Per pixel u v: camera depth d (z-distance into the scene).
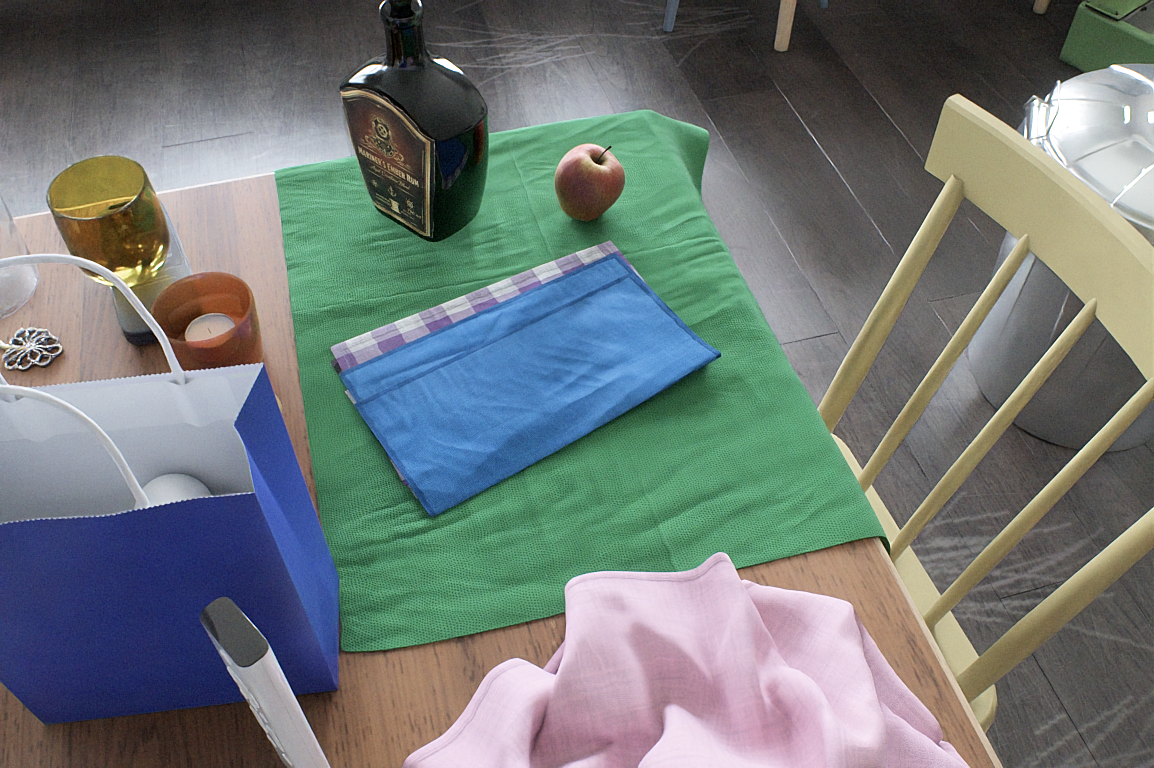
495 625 0.681
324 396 0.804
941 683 0.658
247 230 0.929
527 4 2.592
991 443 0.920
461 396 0.796
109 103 2.312
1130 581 1.551
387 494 0.746
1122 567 0.780
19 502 0.597
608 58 2.438
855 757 0.566
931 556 1.577
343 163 0.986
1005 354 1.687
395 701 0.647
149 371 0.820
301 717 0.537
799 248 2.019
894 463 1.689
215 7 2.577
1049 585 1.547
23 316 0.858
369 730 0.635
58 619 0.533
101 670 0.580
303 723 0.542
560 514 0.737
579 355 0.825
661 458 0.769
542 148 1.006
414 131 0.821
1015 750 1.384
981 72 2.421
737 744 0.624
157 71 2.394
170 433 0.569
